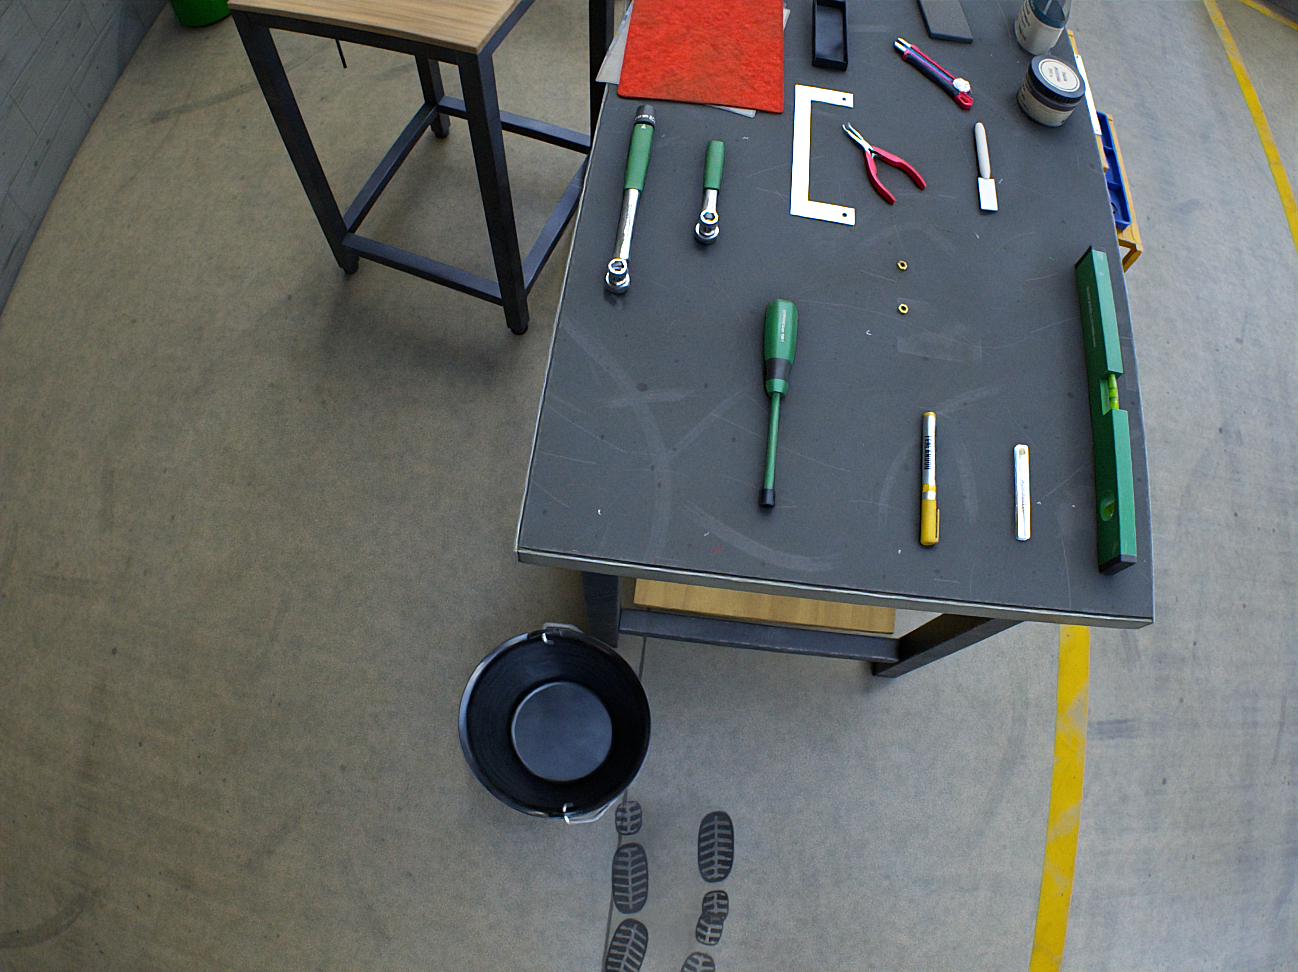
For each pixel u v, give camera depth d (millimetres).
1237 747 1659
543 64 2175
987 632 1216
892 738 1655
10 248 1851
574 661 1539
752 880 1554
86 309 1883
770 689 1678
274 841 1522
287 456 1784
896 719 1668
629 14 1114
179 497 1740
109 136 2076
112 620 1640
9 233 1831
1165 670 1717
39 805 1486
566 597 1719
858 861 1572
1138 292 2042
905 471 910
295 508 1748
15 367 1823
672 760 1625
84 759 1534
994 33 1158
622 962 1490
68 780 1514
